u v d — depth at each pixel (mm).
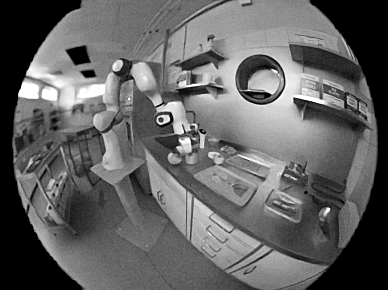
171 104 549
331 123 317
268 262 231
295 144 558
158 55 1740
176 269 544
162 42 1605
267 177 542
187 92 1258
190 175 565
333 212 153
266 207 335
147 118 1159
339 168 272
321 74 280
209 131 1161
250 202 381
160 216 1139
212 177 551
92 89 3359
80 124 3394
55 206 356
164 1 533
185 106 1392
